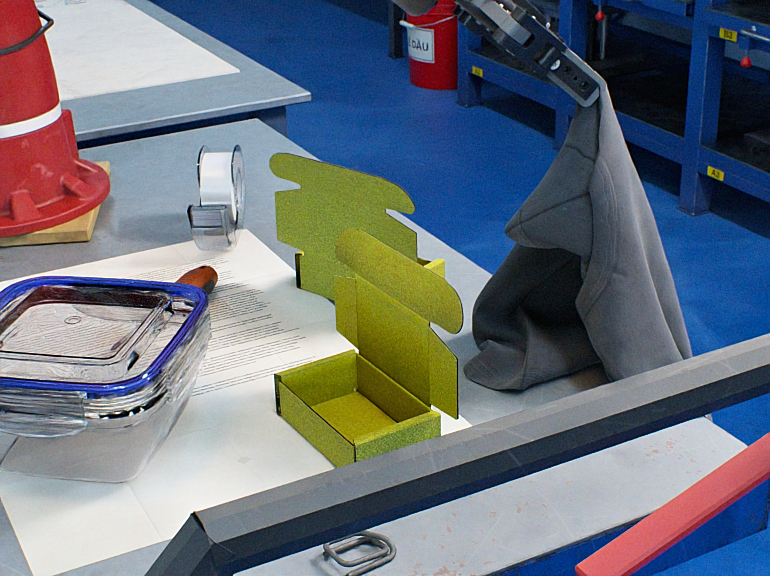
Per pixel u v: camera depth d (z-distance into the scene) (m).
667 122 3.338
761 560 1.941
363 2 5.739
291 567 0.689
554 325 0.924
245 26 5.361
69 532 0.723
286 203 0.996
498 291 0.904
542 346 0.879
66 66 1.688
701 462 0.773
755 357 0.504
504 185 3.496
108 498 0.754
